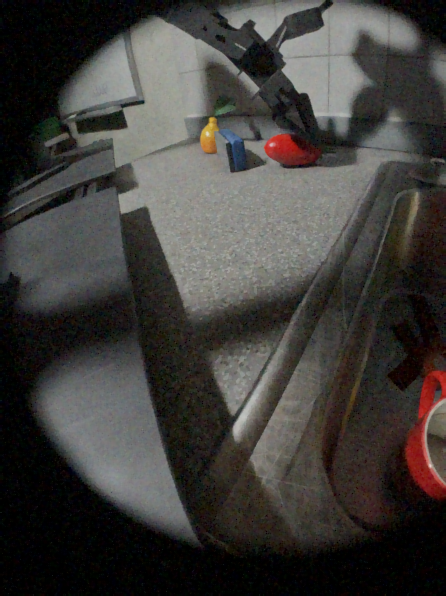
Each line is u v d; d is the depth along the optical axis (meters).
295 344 0.145
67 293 0.144
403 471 0.181
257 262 0.212
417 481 0.159
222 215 0.281
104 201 0.252
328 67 0.398
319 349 0.143
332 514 0.085
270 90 0.267
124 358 0.107
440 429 0.215
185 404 0.126
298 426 0.113
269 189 0.327
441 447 0.217
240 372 0.138
